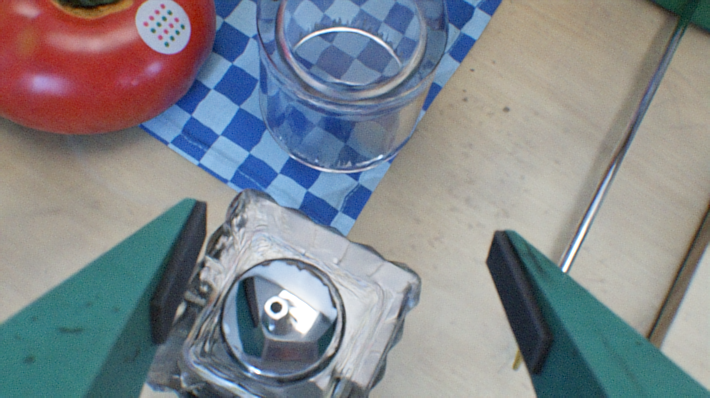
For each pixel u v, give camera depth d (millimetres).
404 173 254
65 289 78
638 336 85
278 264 125
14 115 210
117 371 72
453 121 263
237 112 253
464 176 256
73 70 200
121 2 209
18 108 205
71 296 77
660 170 266
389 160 254
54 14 199
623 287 250
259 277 124
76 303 76
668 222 259
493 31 277
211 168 246
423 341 236
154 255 89
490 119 265
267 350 120
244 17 265
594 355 79
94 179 242
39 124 213
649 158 267
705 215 262
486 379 235
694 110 275
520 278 101
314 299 123
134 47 206
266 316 97
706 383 227
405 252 245
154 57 210
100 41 201
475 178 257
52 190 239
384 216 248
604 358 78
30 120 211
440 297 242
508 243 111
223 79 257
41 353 66
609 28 283
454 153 259
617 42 281
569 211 256
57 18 199
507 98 268
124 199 241
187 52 220
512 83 270
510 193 256
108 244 235
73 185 240
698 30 287
